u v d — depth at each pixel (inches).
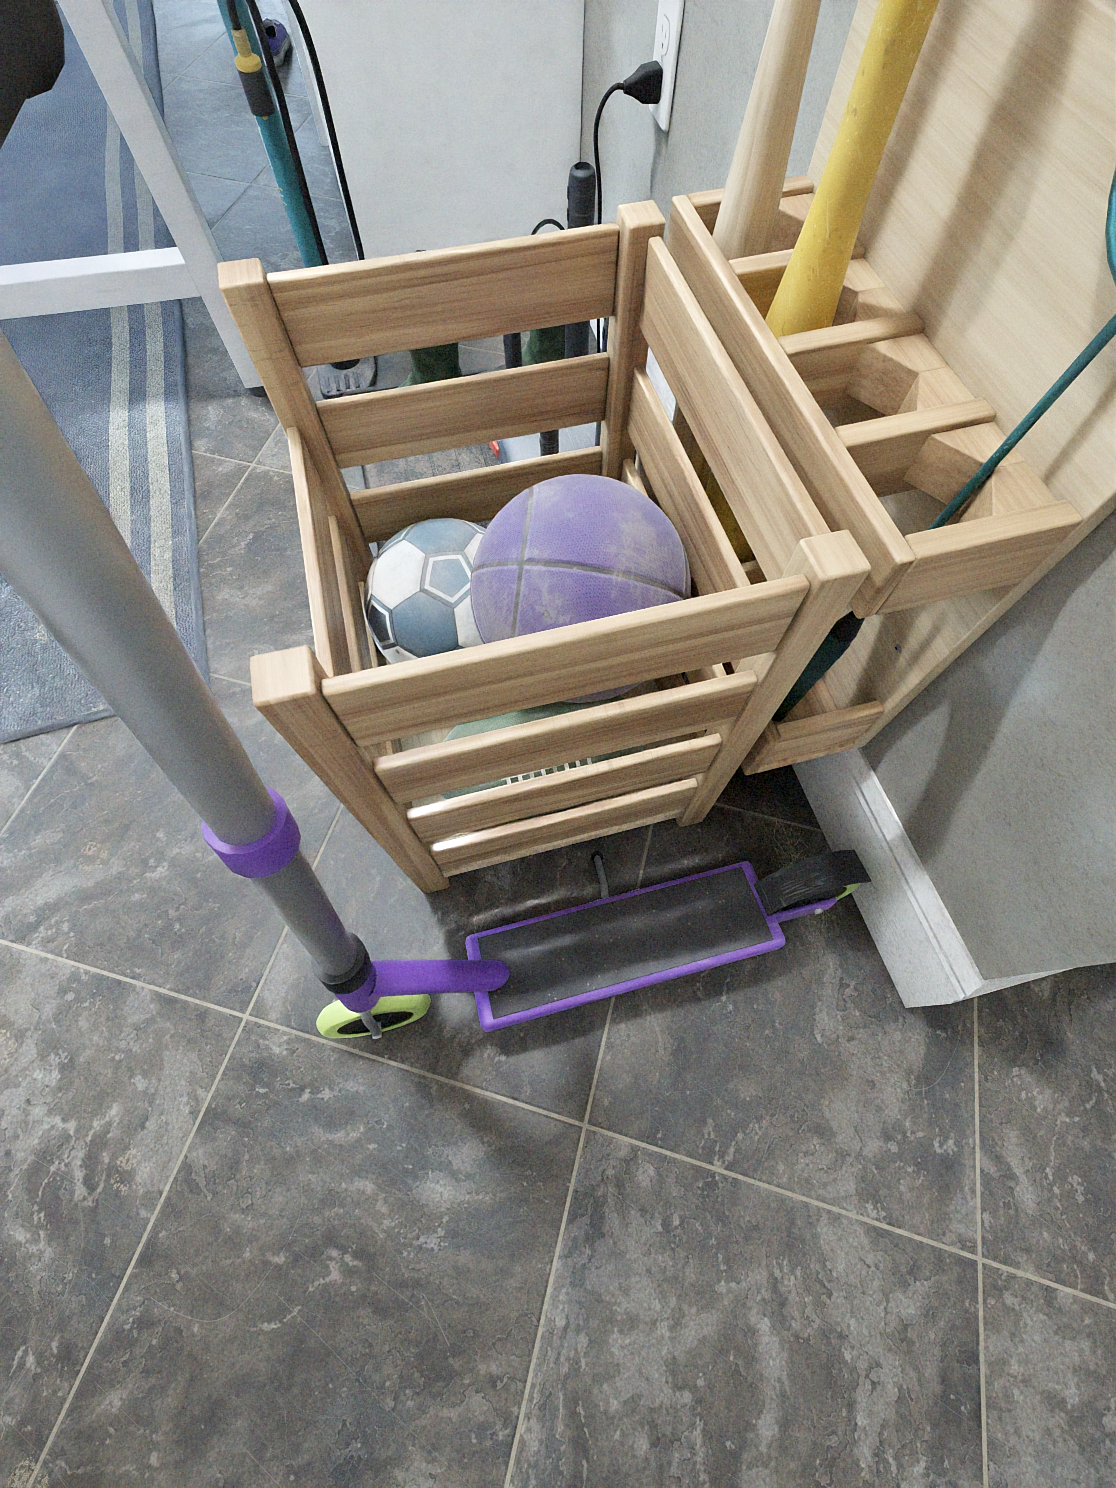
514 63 41.20
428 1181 26.66
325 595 21.78
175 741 8.76
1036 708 19.59
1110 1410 23.86
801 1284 25.26
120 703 7.96
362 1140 27.28
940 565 16.14
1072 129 14.52
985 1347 24.53
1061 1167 26.93
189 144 62.16
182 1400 23.92
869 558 16.50
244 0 32.19
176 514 42.21
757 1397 23.90
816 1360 24.34
